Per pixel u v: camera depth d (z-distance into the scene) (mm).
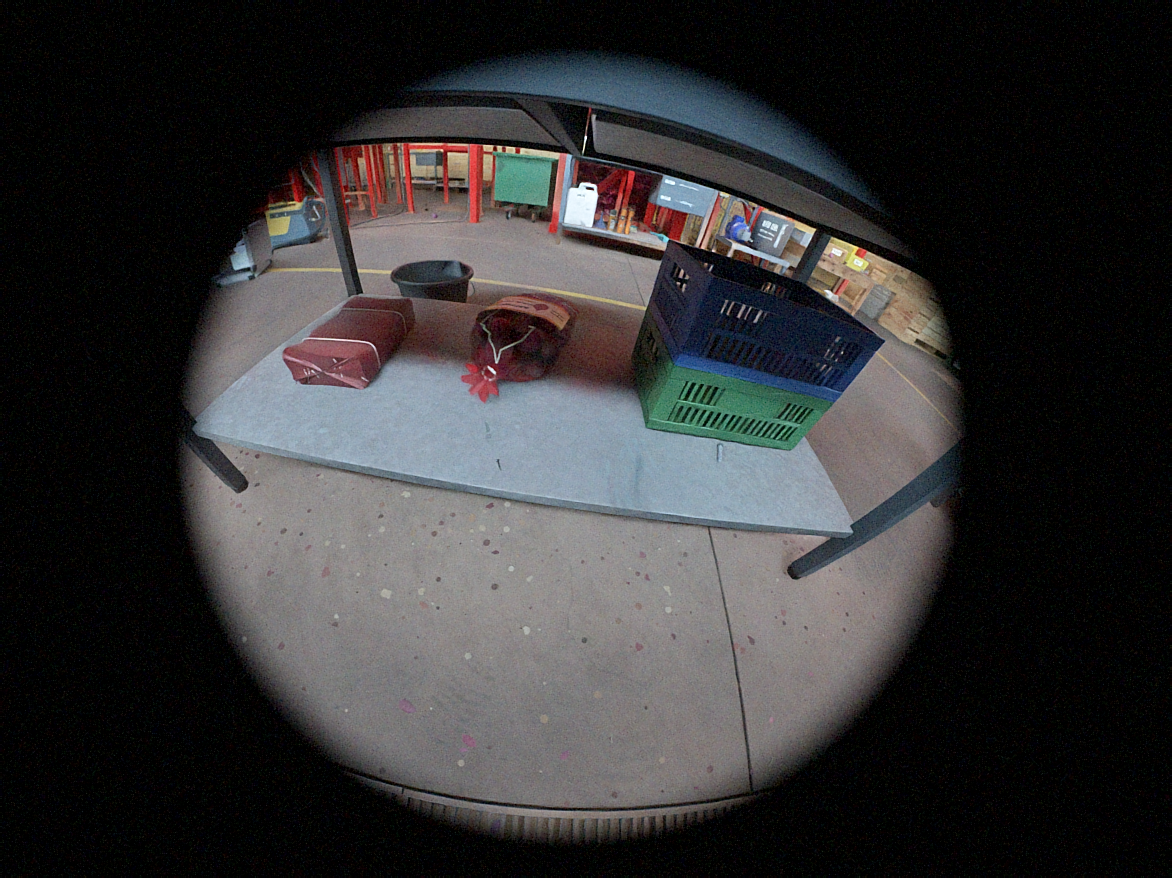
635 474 549
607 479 531
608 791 367
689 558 688
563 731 425
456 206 3802
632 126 276
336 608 487
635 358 782
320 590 500
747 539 748
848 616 617
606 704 463
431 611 525
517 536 664
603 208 4791
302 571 515
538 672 486
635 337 955
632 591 616
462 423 570
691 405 579
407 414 563
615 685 486
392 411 562
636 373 752
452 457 510
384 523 626
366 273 1649
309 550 547
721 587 652
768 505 546
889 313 3821
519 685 466
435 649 481
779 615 610
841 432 1223
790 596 646
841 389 522
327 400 554
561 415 630
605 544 684
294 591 485
